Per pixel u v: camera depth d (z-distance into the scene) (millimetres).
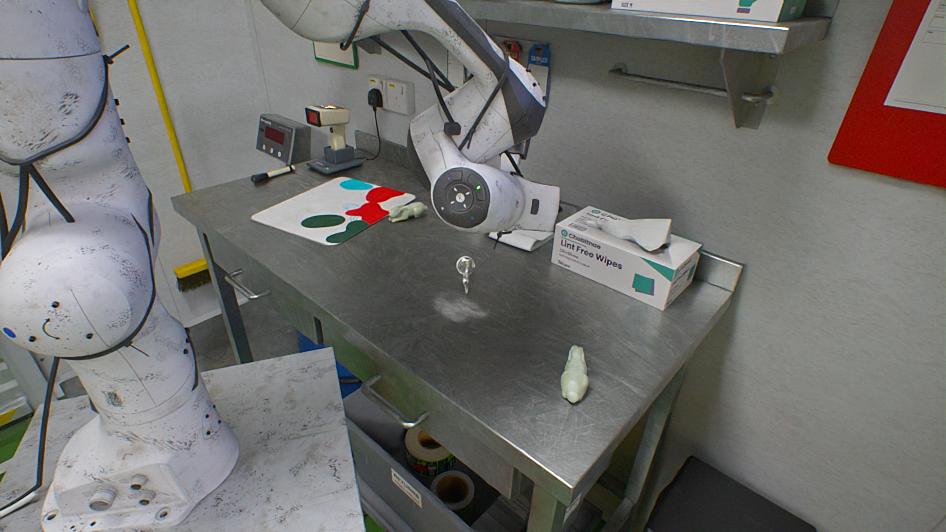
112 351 463
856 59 745
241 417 751
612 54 990
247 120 2020
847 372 919
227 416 752
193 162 1925
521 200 668
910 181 756
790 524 1006
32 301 392
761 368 1029
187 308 2129
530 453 634
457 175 560
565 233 992
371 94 1460
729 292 968
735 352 1054
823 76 779
